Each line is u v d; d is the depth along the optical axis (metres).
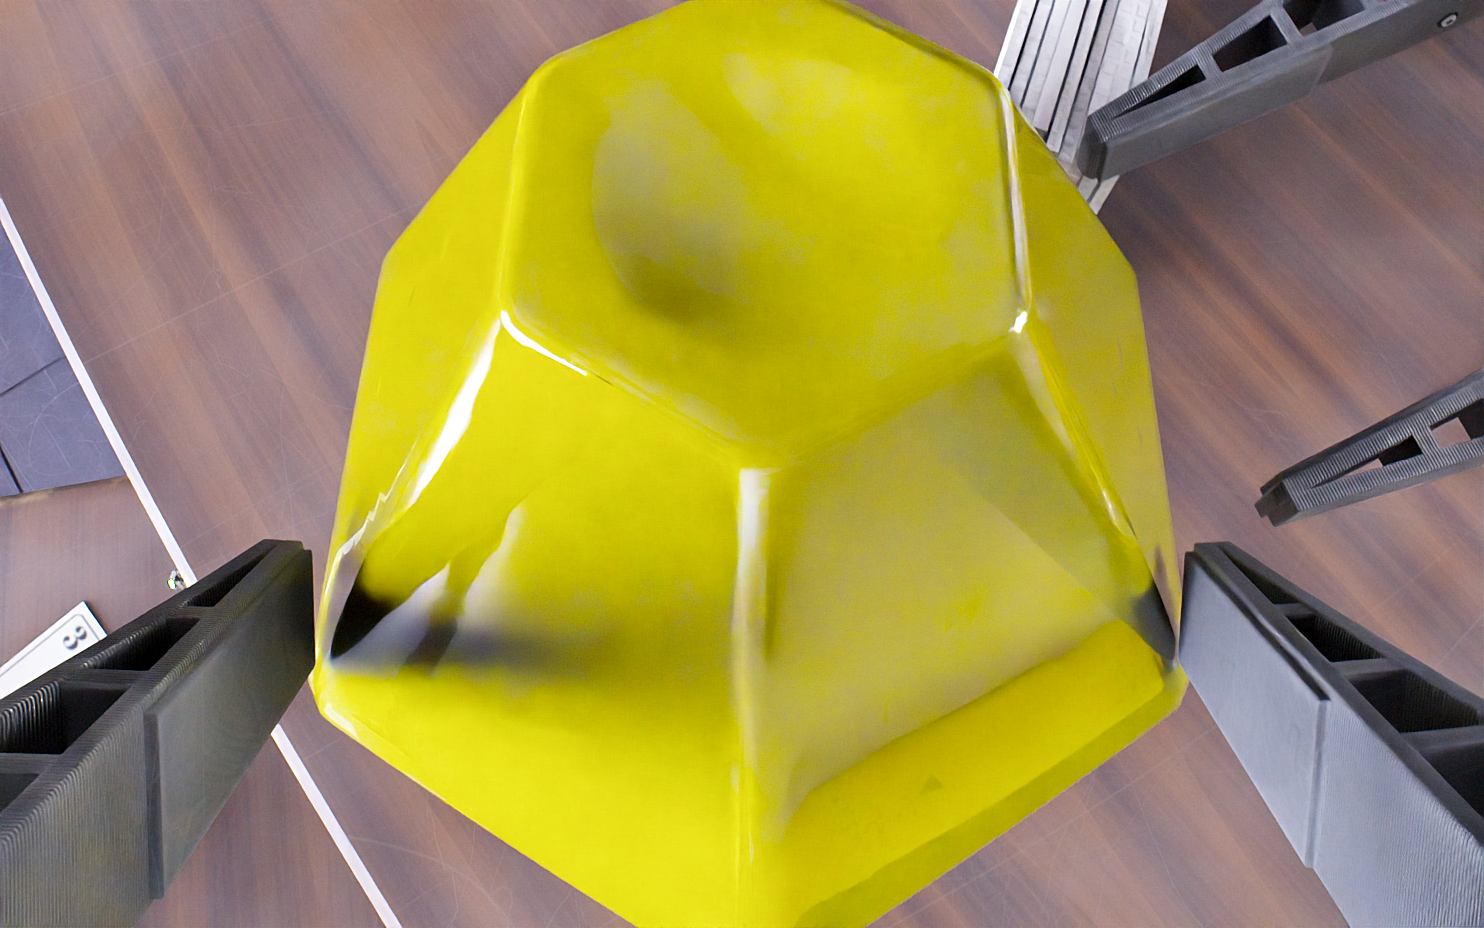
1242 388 0.267
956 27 0.307
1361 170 0.300
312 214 0.261
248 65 0.277
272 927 0.412
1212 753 0.227
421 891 0.198
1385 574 0.249
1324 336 0.276
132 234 0.252
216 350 0.243
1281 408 0.266
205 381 0.239
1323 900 0.214
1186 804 0.221
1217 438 0.261
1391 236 0.292
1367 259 0.288
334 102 0.275
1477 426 0.158
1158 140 0.174
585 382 0.085
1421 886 0.078
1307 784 0.094
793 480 0.084
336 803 0.203
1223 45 0.174
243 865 0.421
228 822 0.427
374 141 0.272
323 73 0.279
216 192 0.260
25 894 0.068
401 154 0.271
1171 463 0.257
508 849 0.203
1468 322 0.282
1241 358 0.271
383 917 0.196
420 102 0.278
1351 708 0.091
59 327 0.241
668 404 0.084
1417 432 0.148
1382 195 0.297
